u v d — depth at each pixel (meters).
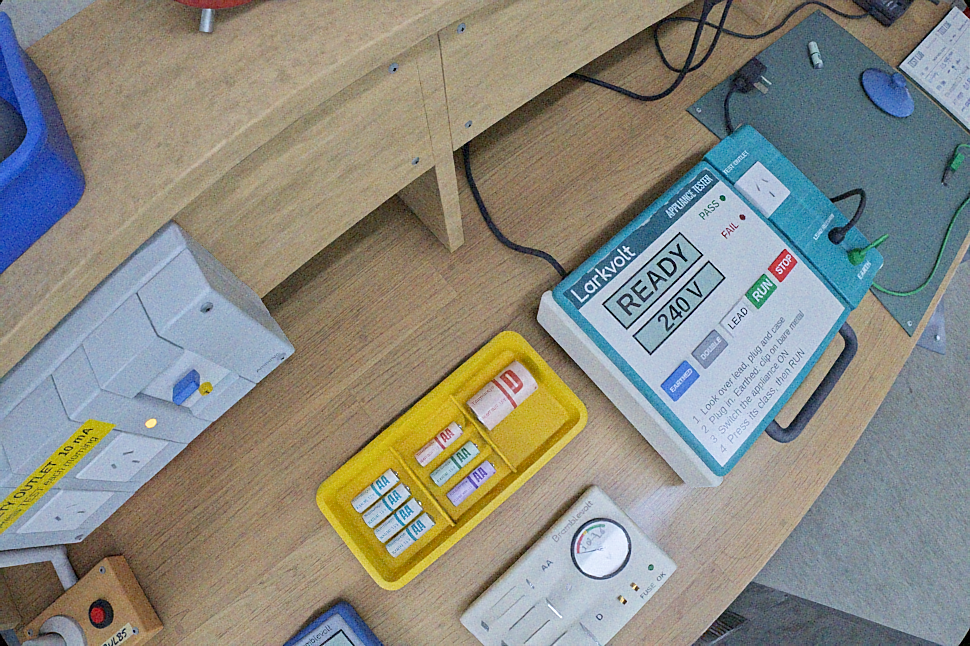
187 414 0.269
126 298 0.209
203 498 0.438
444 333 0.488
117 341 0.201
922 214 0.525
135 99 0.217
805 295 0.400
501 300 0.497
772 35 0.627
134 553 0.417
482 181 0.541
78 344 0.202
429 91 0.298
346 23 0.226
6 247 0.178
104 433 0.216
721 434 0.365
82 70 0.229
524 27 0.306
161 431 0.258
